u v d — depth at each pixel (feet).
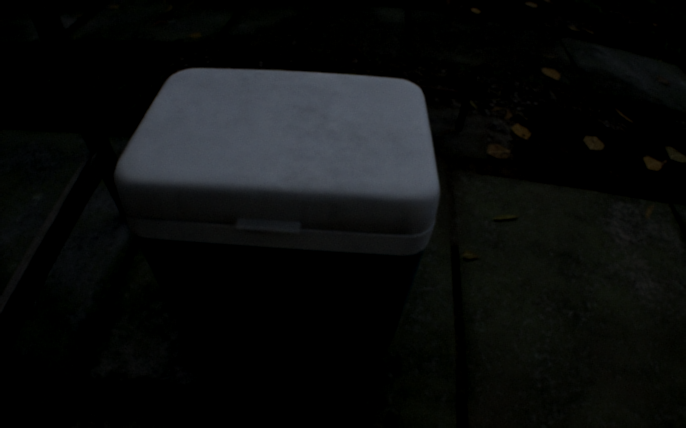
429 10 5.430
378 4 5.425
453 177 3.261
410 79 4.165
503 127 3.738
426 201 1.532
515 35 5.156
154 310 2.358
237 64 4.163
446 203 3.074
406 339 2.366
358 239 1.634
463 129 3.656
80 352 2.135
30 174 2.990
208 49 4.340
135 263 2.553
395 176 1.575
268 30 4.683
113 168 2.510
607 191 3.323
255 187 1.498
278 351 2.267
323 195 1.502
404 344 2.346
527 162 3.466
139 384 2.067
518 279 2.680
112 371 2.093
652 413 2.105
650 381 2.235
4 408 1.874
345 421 2.047
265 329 2.206
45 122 3.436
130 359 2.150
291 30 4.713
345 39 4.628
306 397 2.114
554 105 4.112
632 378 2.248
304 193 1.500
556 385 2.218
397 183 1.552
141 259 2.576
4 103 3.619
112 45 4.395
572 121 3.956
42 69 3.919
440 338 2.382
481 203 3.101
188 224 1.594
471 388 2.196
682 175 3.588
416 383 2.201
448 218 2.971
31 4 1.699
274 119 1.751
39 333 2.173
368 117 1.802
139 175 1.494
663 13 6.938
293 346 2.293
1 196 2.821
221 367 2.179
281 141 1.662
